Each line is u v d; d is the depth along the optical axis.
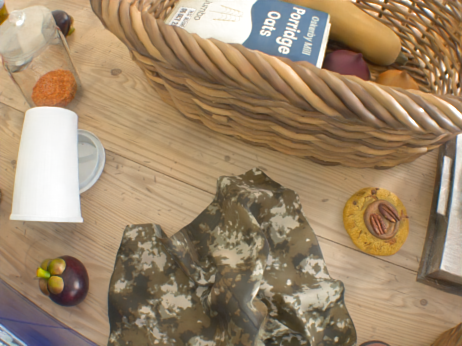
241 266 0.359
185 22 0.440
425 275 0.393
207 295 0.370
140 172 0.453
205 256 0.394
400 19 0.534
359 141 0.379
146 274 0.393
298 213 0.433
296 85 0.284
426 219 0.435
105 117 0.489
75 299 0.339
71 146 0.373
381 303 0.386
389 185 0.456
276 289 0.375
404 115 0.278
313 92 0.287
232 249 0.397
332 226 0.429
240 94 0.351
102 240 0.410
